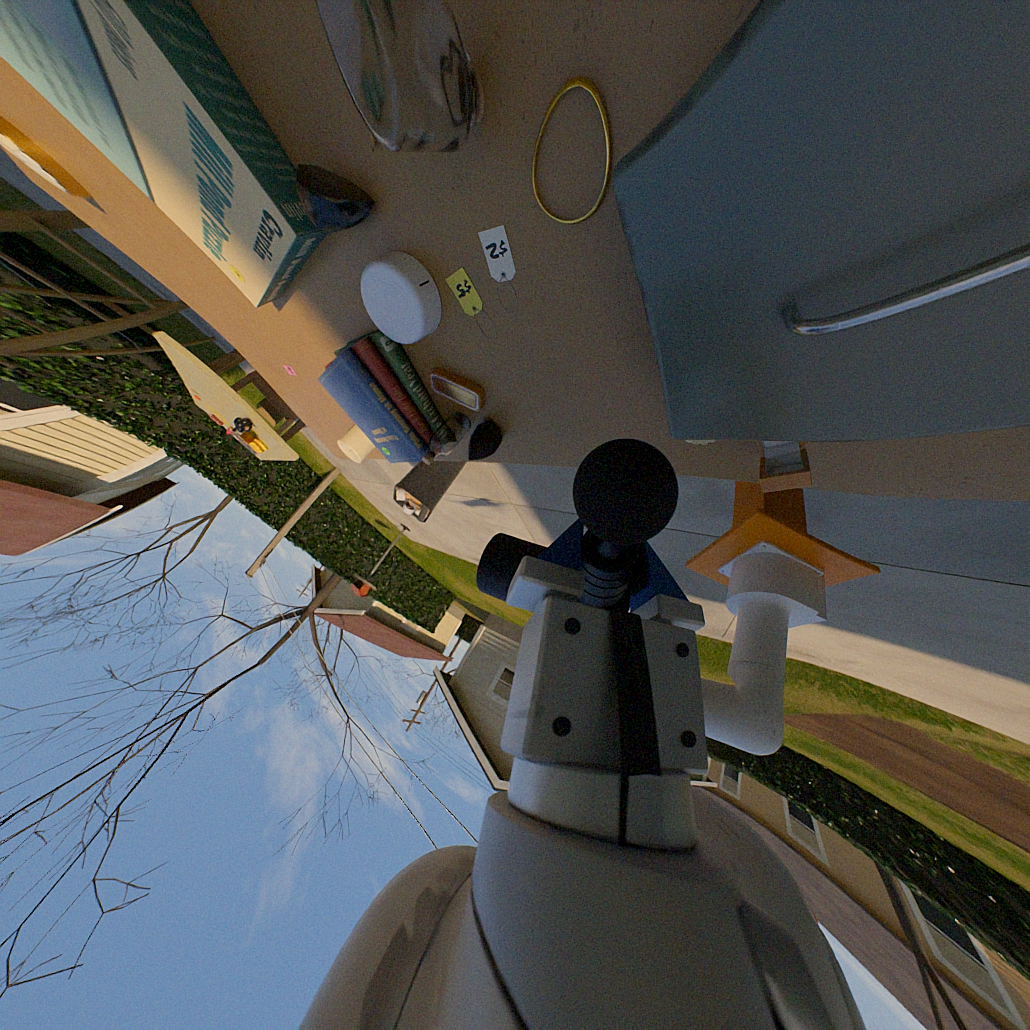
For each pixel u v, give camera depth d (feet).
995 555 2.587
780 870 0.497
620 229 0.573
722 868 0.174
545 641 0.309
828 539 3.362
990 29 0.241
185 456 11.280
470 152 0.564
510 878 0.169
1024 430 0.527
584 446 1.272
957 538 2.583
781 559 1.180
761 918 0.171
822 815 17.121
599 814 0.187
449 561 16.497
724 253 0.364
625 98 0.427
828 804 17.259
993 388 0.353
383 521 17.401
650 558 0.478
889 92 0.258
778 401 0.495
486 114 0.510
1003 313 0.314
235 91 0.689
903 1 0.242
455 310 0.994
